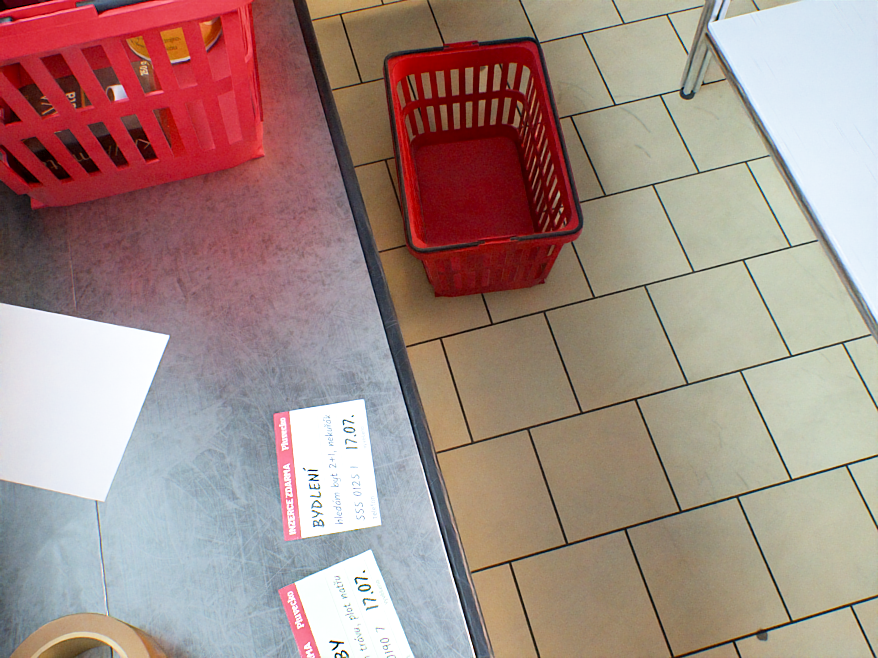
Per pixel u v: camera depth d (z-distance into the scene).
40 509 0.694
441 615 0.652
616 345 1.684
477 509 1.549
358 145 1.908
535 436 1.606
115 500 0.696
